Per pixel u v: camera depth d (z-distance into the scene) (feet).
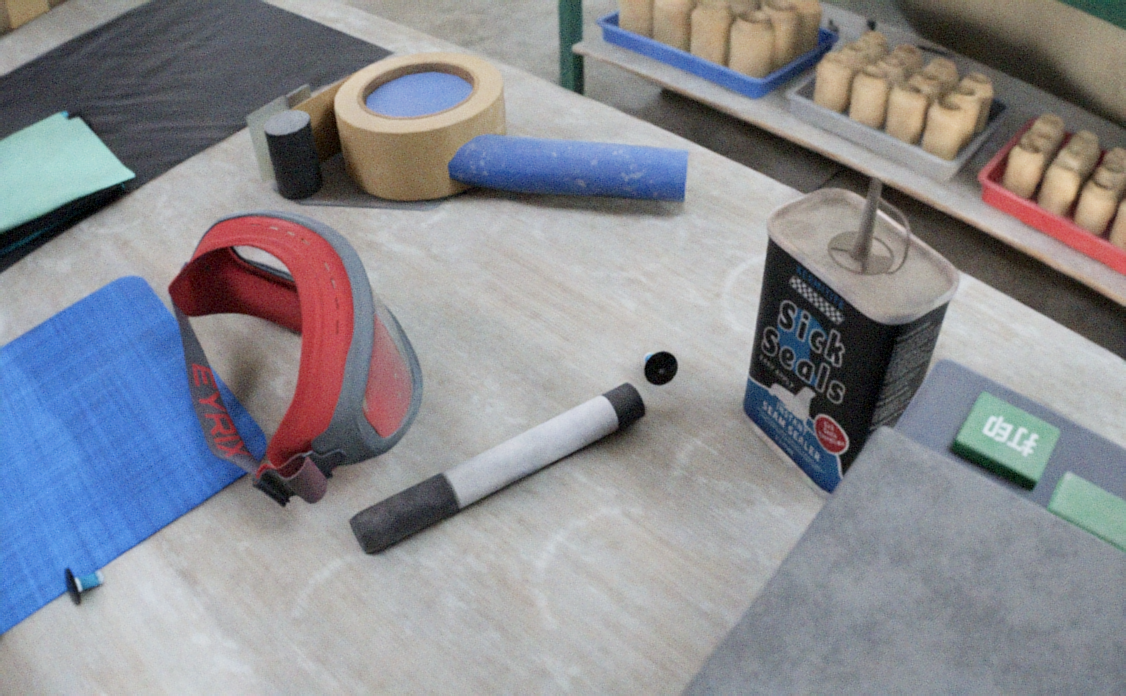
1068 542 0.730
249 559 1.203
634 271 1.626
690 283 1.603
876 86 5.454
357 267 1.272
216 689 1.060
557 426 1.303
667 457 1.333
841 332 1.097
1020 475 0.850
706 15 5.936
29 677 1.045
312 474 1.161
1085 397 1.404
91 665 1.069
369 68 1.850
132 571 1.180
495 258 1.655
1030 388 1.420
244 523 1.246
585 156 1.685
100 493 1.268
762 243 1.683
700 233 1.703
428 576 1.192
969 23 6.559
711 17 5.926
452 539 1.234
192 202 1.811
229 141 1.981
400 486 1.297
